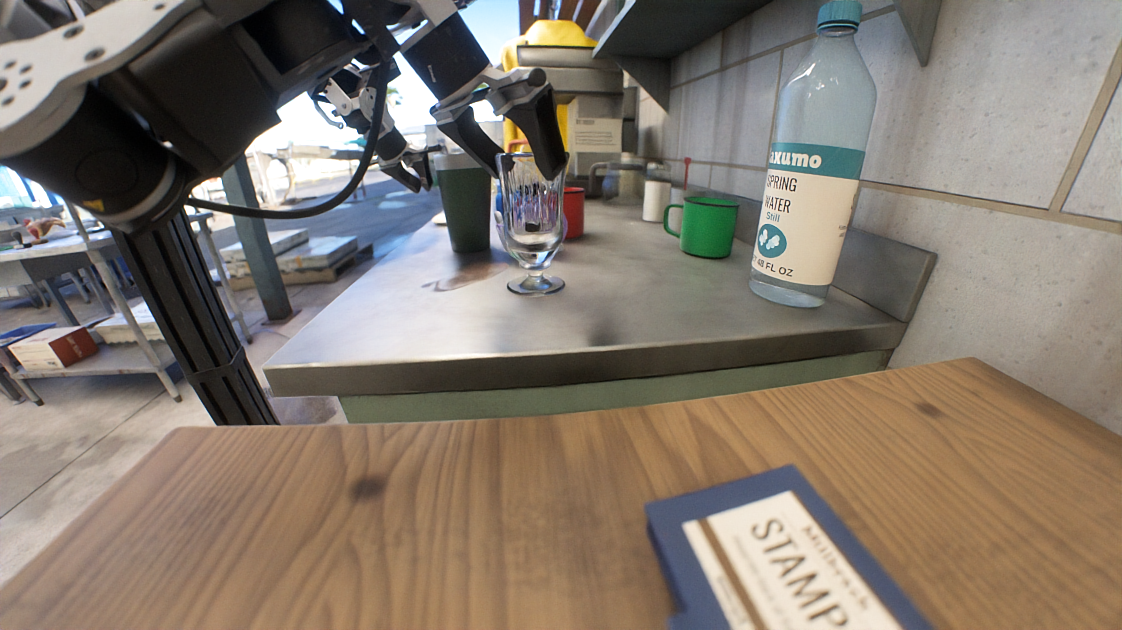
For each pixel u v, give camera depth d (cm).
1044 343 20.7
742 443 18.4
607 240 59.8
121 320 145.6
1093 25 15.2
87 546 10.6
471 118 32.1
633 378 30.4
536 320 32.2
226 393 40.1
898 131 31.4
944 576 10.7
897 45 29.4
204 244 519.5
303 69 16.6
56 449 106.5
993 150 22.9
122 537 11.3
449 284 40.8
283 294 227.7
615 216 81.7
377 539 13.1
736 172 64.5
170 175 15.2
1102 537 10.7
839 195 29.0
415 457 17.5
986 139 23.3
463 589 11.6
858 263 37.4
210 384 38.5
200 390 38.0
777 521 12.2
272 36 15.2
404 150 55.4
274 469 15.9
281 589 10.7
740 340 29.7
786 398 21.8
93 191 12.0
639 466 17.3
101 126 11.1
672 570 10.8
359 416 28.5
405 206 767.7
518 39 128.1
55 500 86.6
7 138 8.4
